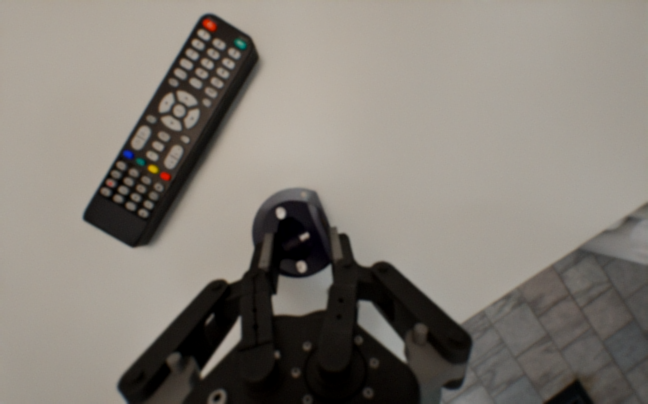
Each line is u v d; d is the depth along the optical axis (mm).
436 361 110
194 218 244
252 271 151
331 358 98
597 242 869
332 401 93
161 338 120
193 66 222
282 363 107
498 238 257
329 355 99
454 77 252
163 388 108
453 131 253
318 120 247
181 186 237
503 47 253
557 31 255
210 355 135
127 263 243
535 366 1038
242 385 101
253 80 244
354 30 247
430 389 107
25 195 238
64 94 237
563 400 1046
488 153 255
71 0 236
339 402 93
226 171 245
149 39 239
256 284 144
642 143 261
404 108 250
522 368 1036
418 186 253
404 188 252
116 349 244
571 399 1047
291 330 119
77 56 237
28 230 238
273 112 245
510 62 254
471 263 256
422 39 250
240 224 246
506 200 257
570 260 1035
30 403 242
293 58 245
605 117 259
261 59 244
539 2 254
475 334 1025
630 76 259
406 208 253
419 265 254
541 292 1033
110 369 244
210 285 144
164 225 243
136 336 244
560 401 1045
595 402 1052
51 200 239
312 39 245
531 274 259
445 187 254
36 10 235
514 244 258
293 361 107
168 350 114
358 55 248
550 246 259
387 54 249
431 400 714
